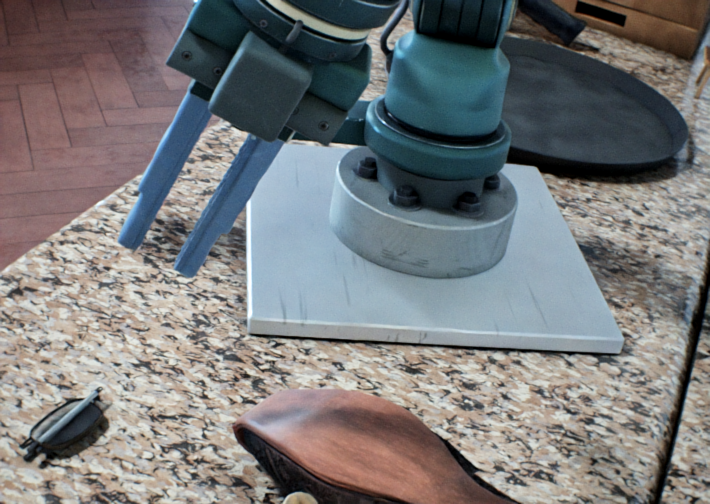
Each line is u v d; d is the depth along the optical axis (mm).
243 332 707
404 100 735
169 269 761
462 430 648
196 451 601
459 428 649
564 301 765
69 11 3847
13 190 2617
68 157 2807
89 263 753
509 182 820
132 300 721
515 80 1186
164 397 638
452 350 720
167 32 3743
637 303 806
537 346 728
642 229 917
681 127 1110
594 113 1135
